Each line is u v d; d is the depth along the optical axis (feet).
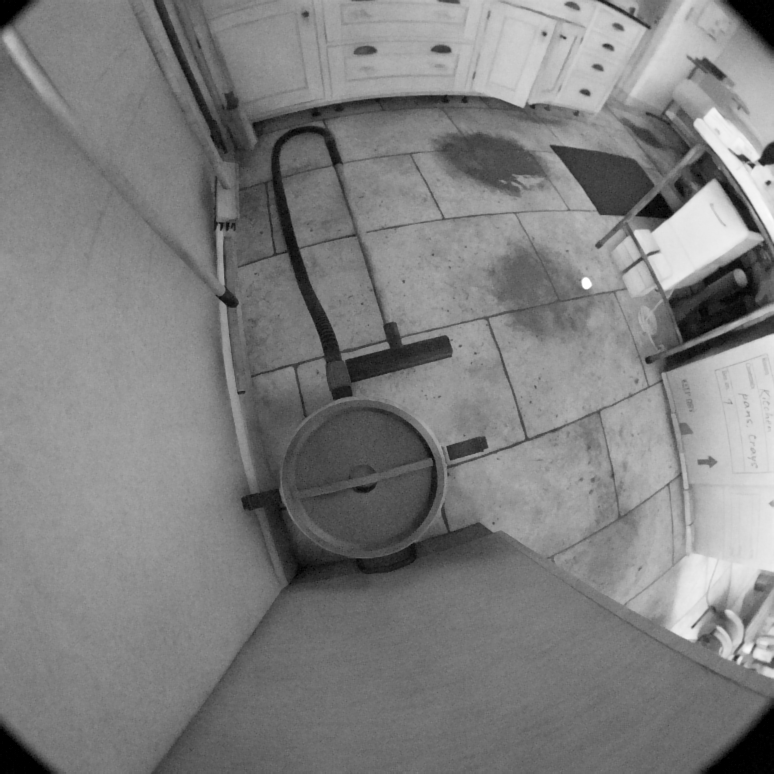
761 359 1.351
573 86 3.243
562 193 3.588
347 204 3.270
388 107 3.932
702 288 3.383
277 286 3.184
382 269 3.229
